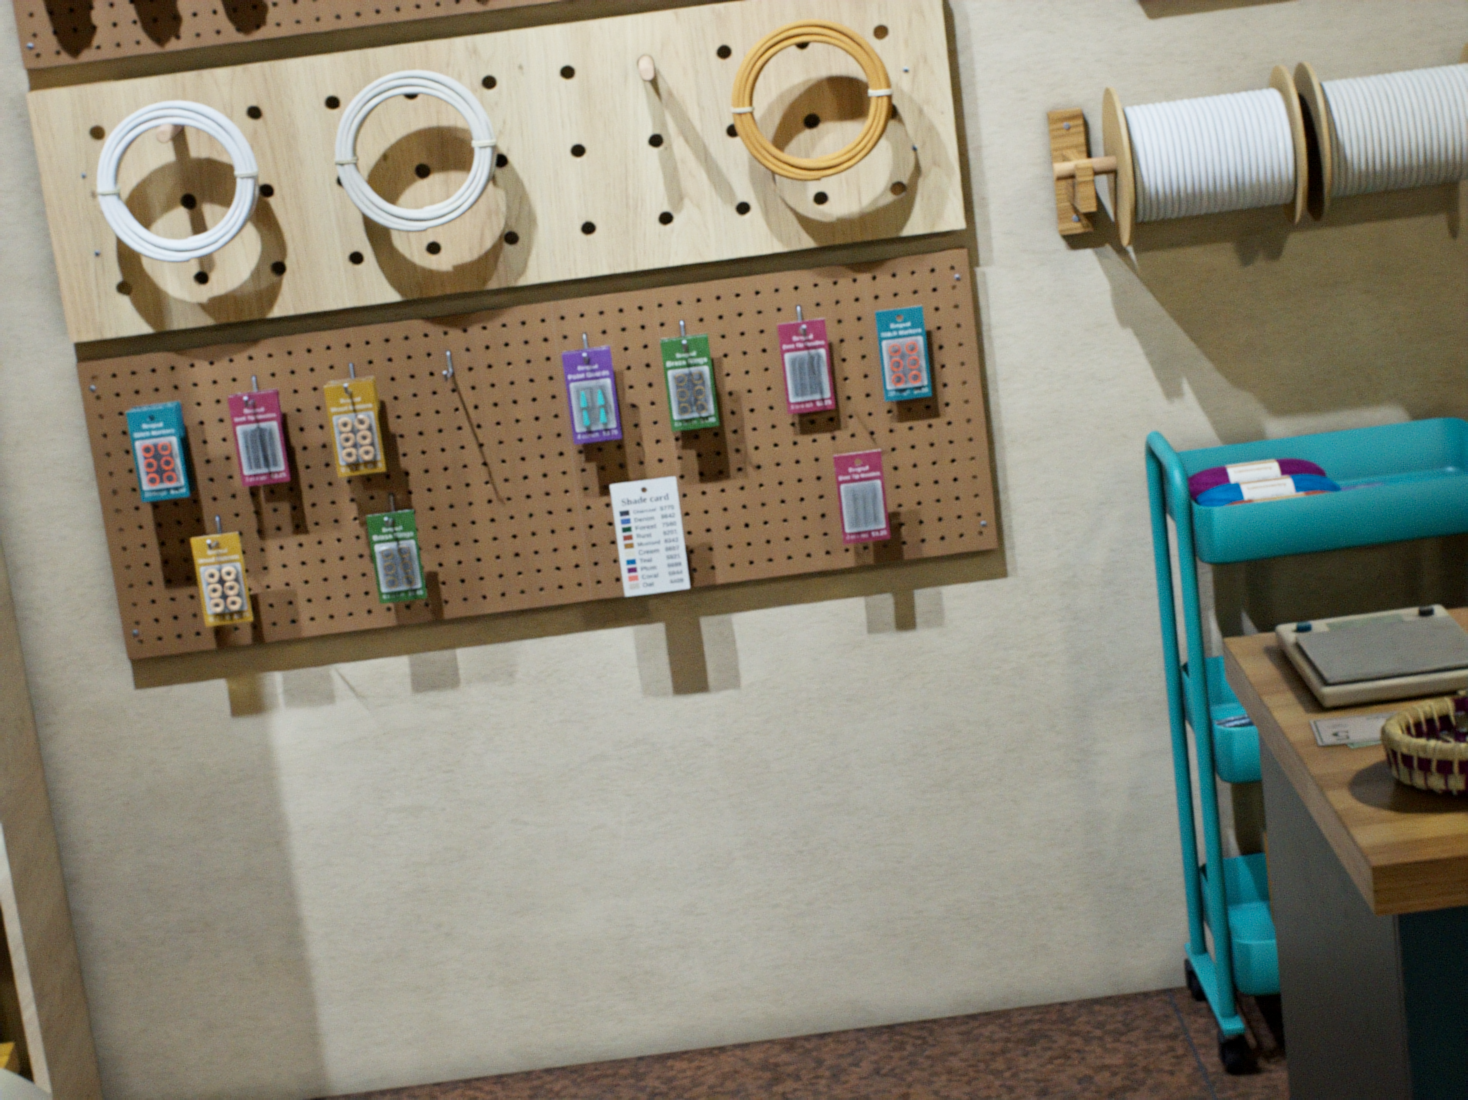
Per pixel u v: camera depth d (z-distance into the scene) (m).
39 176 4.220
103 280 4.219
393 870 4.469
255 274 4.223
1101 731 4.452
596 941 4.504
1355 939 2.598
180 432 4.235
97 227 4.202
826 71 4.182
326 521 4.320
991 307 4.302
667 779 4.450
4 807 4.151
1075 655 4.424
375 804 4.445
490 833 4.461
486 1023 4.529
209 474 4.299
